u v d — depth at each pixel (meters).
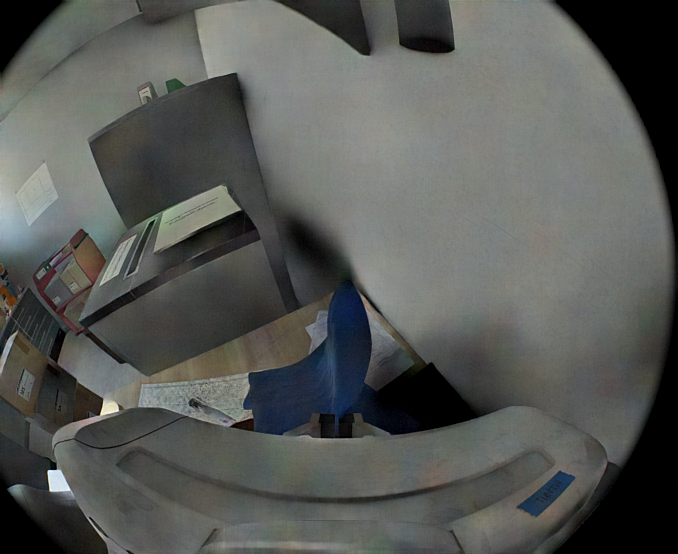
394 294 0.369
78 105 0.687
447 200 0.193
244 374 0.357
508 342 0.168
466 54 0.079
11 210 0.600
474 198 0.160
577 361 0.079
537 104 0.058
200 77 1.180
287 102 0.391
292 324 0.431
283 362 0.371
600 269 0.055
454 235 0.204
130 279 0.354
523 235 0.124
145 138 0.529
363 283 0.467
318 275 0.757
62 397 0.592
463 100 0.114
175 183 0.687
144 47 0.720
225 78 0.533
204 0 0.093
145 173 0.602
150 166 0.599
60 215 1.097
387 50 0.139
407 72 0.142
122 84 0.847
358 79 0.202
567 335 0.093
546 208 0.094
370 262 0.403
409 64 0.133
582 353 0.074
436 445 0.055
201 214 0.470
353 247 0.441
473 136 0.128
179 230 0.429
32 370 0.426
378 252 0.364
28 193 0.715
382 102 0.197
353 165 0.315
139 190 0.624
